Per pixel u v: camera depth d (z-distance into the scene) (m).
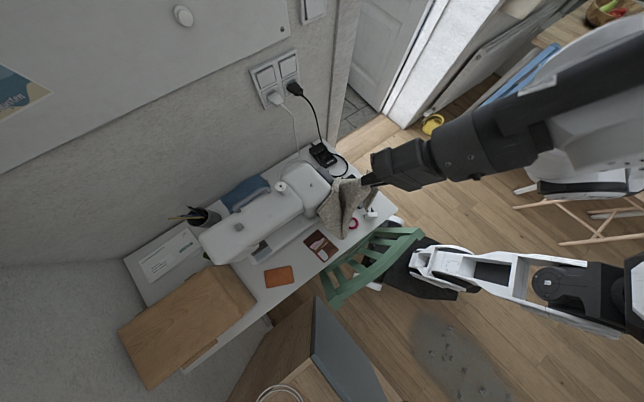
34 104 0.241
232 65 0.364
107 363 0.441
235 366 0.742
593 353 1.150
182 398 0.515
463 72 1.251
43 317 0.409
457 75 1.381
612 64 0.106
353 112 1.792
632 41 0.102
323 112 0.697
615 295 0.328
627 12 1.044
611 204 1.474
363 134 1.692
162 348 0.457
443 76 1.174
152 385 0.433
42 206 0.360
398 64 1.299
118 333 0.468
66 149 0.310
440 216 1.450
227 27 0.301
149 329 0.470
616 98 0.122
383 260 0.553
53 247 0.452
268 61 0.395
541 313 0.432
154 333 0.468
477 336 1.187
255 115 0.506
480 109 0.184
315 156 0.773
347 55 0.515
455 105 1.814
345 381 0.548
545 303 1.246
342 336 0.906
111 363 0.447
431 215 1.453
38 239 0.411
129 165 0.402
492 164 0.181
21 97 0.229
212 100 0.398
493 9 0.832
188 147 0.458
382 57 1.379
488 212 1.459
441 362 1.142
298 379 0.498
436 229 1.417
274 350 0.737
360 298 1.265
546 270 0.455
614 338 0.357
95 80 0.258
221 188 0.697
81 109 0.274
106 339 0.473
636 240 1.380
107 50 0.242
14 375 0.326
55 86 0.240
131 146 0.372
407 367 1.136
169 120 0.377
